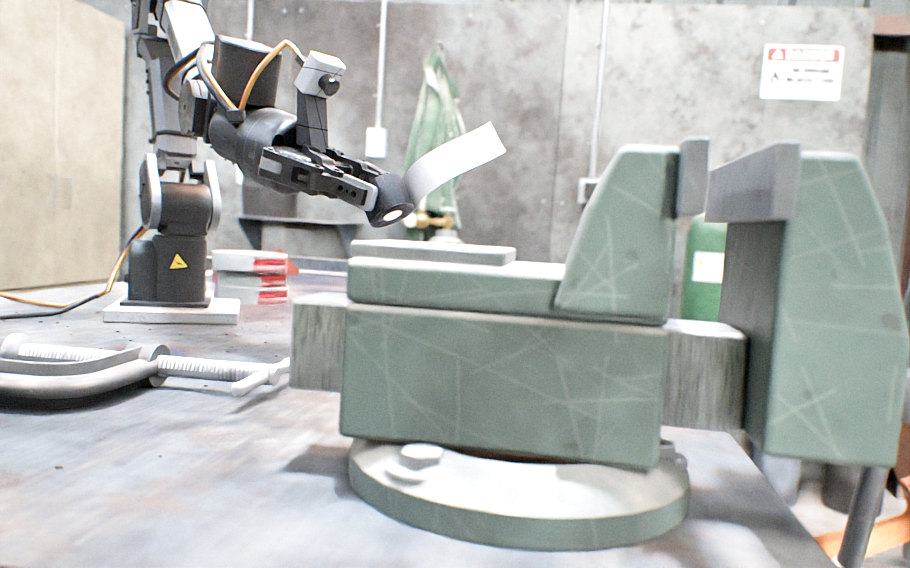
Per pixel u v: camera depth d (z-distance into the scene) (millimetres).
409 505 339
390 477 351
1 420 462
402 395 369
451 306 364
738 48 3083
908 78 3200
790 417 332
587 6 3156
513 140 3239
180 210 912
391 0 3272
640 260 336
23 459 396
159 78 960
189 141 952
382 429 372
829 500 2954
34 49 2846
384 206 635
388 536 326
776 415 333
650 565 315
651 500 344
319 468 408
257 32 3368
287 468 405
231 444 441
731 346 368
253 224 3329
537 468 349
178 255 914
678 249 3173
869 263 323
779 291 330
